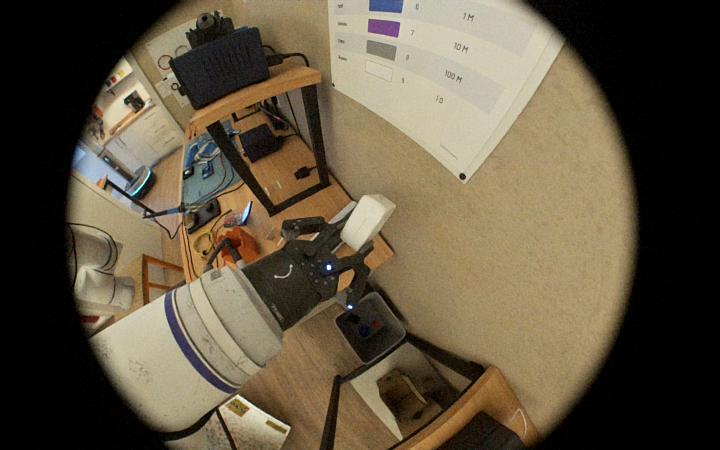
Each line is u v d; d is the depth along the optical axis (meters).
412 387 0.651
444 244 0.271
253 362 0.090
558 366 0.110
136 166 1.494
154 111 1.233
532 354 0.158
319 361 0.938
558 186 0.085
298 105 0.509
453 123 0.145
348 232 0.237
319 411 0.775
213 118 0.200
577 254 0.084
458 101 0.125
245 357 0.085
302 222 0.208
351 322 1.058
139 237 0.938
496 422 0.152
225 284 0.101
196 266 0.417
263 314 0.104
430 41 0.102
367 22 0.130
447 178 0.199
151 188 1.567
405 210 0.326
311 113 0.311
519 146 0.103
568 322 0.099
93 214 0.478
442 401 0.696
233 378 0.076
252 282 0.119
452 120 0.144
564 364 0.100
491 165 0.138
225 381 0.070
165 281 1.071
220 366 0.071
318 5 0.154
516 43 0.051
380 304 0.882
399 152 0.251
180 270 0.825
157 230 1.221
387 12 0.104
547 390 0.126
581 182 0.065
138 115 1.075
